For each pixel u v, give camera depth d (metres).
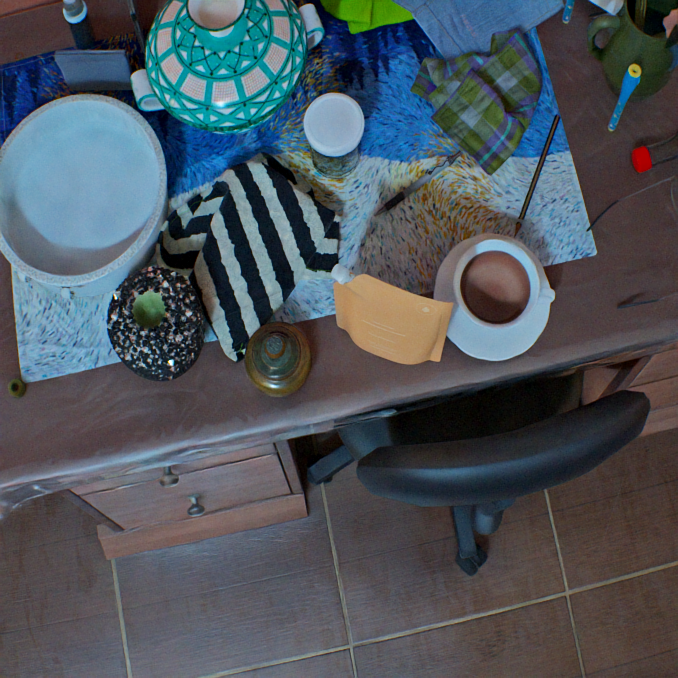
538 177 1.407
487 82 1.437
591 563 2.046
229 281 1.360
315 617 2.027
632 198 1.404
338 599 2.036
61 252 1.378
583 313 1.362
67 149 1.418
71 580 2.050
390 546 2.061
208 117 1.321
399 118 1.438
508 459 1.248
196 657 2.009
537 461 1.246
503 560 2.050
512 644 2.007
